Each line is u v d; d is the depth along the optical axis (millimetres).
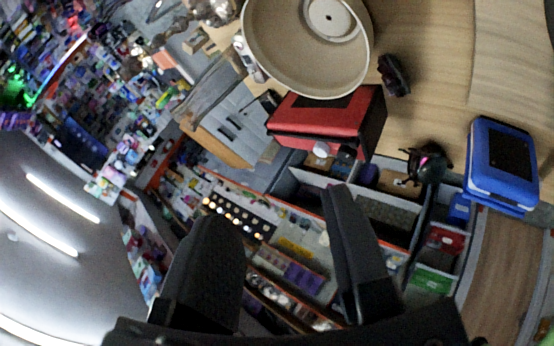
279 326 1672
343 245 55
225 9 253
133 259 1937
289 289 2032
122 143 2802
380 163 1859
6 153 876
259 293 2119
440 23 152
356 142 266
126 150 2887
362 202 1830
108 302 1030
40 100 1684
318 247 2153
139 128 3030
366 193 1775
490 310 939
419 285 1392
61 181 1927
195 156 4117
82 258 1203
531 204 124
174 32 237
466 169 226
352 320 60
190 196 3563
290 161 2322
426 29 172
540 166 158
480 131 196
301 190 2424
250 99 1779
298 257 2194
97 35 1889
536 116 118
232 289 82
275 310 1811
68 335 466
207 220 85
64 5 928
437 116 273
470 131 231
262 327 1708
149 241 2417
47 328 362
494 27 97
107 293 1112
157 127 3334
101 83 2889
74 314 644
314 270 2028
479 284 1155
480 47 130
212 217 87
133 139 2986
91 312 793
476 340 157
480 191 184
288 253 2276
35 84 1491
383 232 1887
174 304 52
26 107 1388
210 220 84
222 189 3418
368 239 52
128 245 1965
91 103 2887
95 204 2404
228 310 73
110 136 4469
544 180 161
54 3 644
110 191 2882
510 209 163
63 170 2244
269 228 2564
